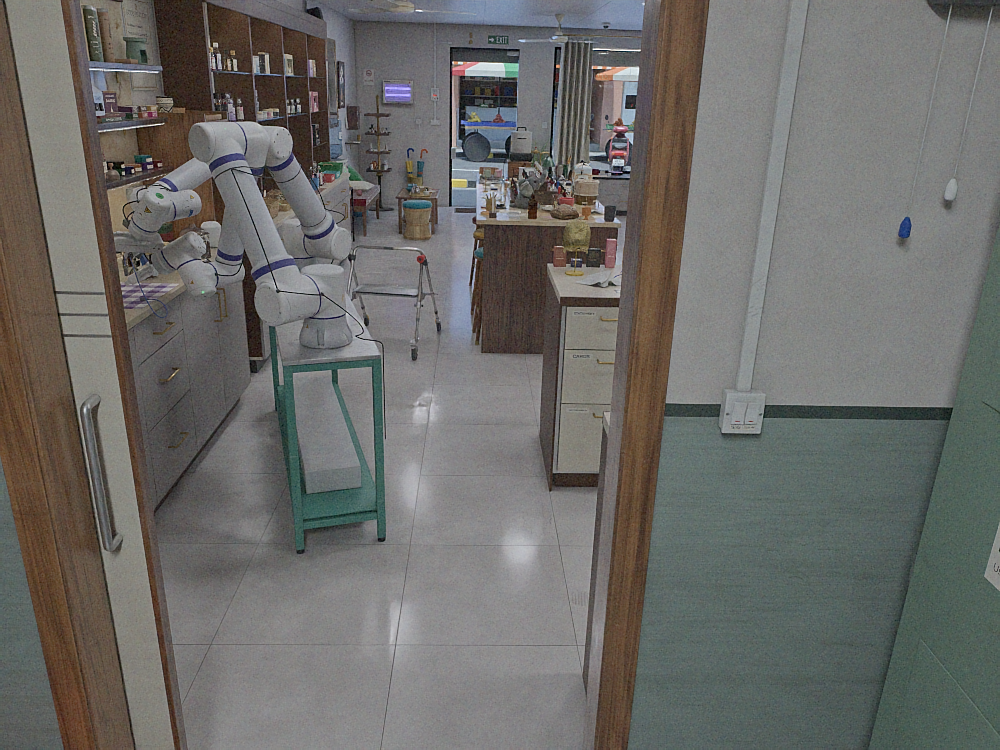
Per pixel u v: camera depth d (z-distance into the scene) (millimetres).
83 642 1498
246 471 3677
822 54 1163
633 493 1404
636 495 1406
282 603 2757
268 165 3377
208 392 3739
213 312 3792
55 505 1389
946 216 1254
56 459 1390
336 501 3140
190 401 3501
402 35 11074
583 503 3486
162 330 3172
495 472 3741
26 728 1553
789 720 1610
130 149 3906
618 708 1575
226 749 2150
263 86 5983
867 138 1208
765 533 1451
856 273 1282
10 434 1325
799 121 1195
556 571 2988
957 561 1252
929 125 1204
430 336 5736
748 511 1433
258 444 3953
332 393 3957
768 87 1177
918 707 1348
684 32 1140
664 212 1230
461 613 2734
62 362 1405
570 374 3370
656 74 1163
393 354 5330
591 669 1661
